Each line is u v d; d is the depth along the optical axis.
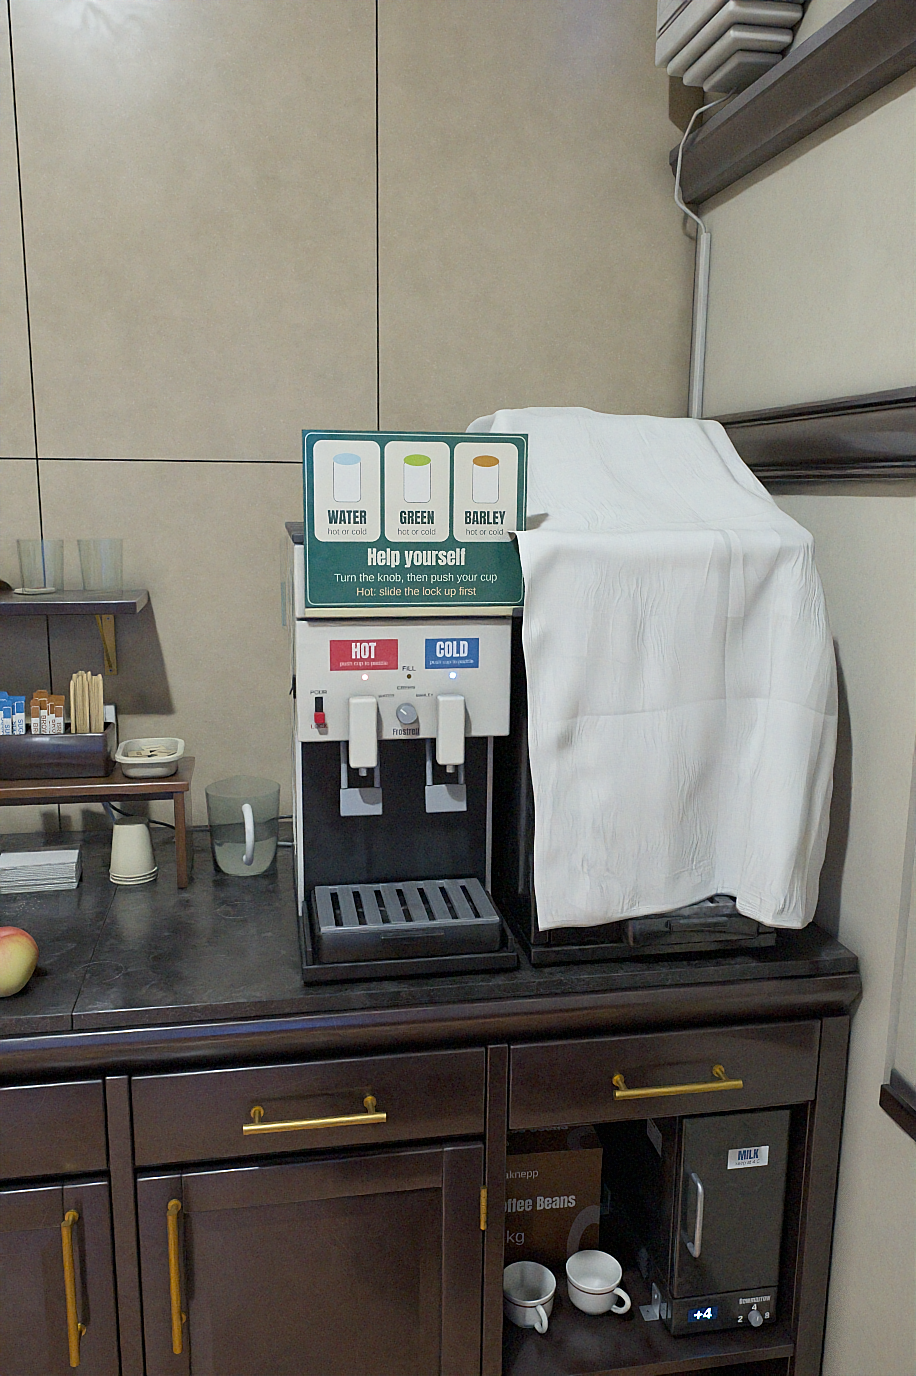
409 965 1.345
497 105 1.828
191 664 1.914
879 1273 1.423
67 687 1.884
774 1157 1.525
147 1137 1.314
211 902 1.599
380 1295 1.415
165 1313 1.363
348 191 1.812
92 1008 1.273
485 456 1.296
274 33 1.747
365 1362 1.430
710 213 1.871
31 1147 1.290
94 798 1.746
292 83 1.766
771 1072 1.454
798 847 1.329
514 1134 1.717
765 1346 1.553
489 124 1.832
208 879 1.691
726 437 1.551
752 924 1.404
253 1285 1.379
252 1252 1.370
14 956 1.281
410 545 1.300
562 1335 1.569
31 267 1.749
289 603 1.579
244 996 1.306
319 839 1.461
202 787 1.959
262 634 1.926
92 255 1.762
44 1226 1.312
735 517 1.379
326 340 1.851
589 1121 1.420
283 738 1.969
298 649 1.307
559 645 1.294
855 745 1.450
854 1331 1.488
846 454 1.415
